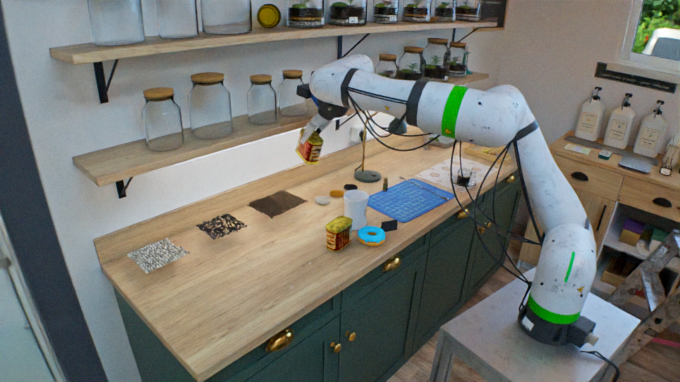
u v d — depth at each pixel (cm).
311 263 134.0
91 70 109.5
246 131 135.4
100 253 126.5
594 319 110.9
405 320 185.8
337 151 197.9
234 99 148.1
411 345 199.8
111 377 144.7
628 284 207.2
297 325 125.6
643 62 246.1
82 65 107.3
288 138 173.7
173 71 127.8
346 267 132.7
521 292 121.4
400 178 195.0
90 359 54.6
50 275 47.3
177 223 144.8
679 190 205.9
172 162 115.0
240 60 144.6
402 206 169.9
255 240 144.5
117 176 104.3
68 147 111.5
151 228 137.7
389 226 152.6
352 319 147.9
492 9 268.5
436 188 186.1
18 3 90.8
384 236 144.6
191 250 137.5
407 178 195.3
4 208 41.3
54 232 46.3
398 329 183.4
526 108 107.5
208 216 153.9
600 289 254.8
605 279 259.9
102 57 92.2
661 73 233.7
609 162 231.5
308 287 123.3
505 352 100.5
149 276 124.2
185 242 141.6
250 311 113.1
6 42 36.8
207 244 141.1
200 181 148.6
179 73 129.5
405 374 207.3
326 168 195.0
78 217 119.6
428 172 202.2
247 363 113.8
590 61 264.0
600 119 258.7
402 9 201.1
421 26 181.2
